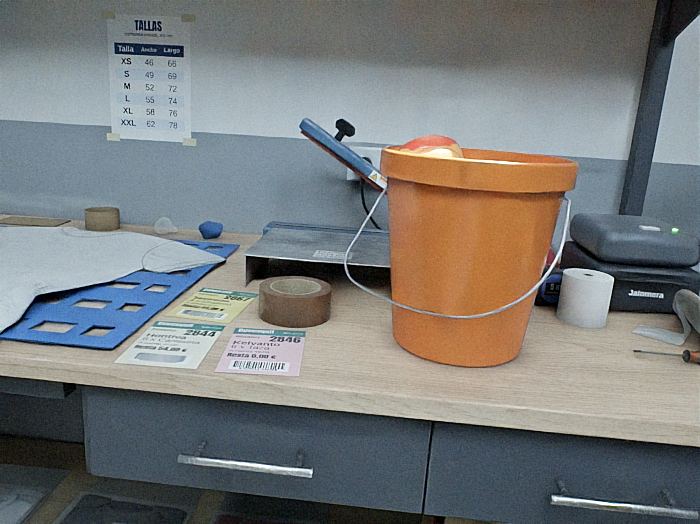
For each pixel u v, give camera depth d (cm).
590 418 65.3
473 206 67.0
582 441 68.5
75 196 149.3
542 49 129.5
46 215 151.4
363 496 73.4
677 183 134.1
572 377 74.3
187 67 138.0
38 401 166.6
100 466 76.2
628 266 100.3
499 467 70.5
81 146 145.7
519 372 74.9
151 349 74.8
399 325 79.2
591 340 87.6
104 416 74.1
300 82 136.5
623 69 128.9
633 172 129.4
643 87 127.0
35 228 132.7
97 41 138.6
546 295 101.7
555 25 128.0
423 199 69.6
